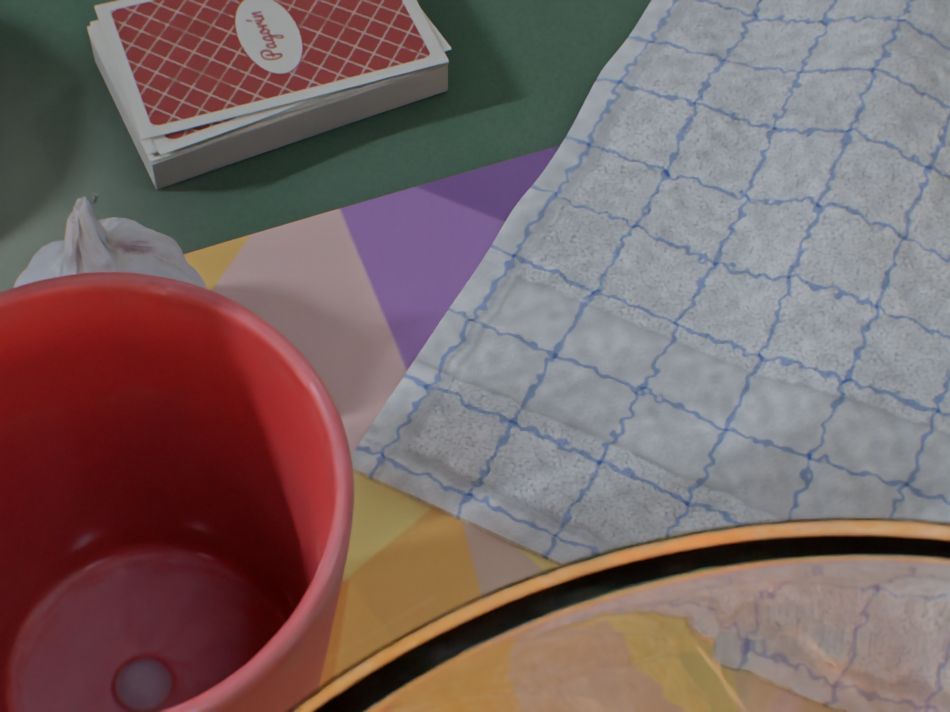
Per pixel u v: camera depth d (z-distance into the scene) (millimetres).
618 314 477
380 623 424
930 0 527
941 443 440
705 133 511
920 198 481
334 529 328
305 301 480
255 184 509
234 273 486
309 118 512
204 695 309
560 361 467
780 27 538
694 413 458
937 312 466
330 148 517
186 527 421
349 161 514
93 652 408
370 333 474
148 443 399
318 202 505
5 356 368
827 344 461
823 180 486
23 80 533
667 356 469
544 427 455
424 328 476
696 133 511
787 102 510
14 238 496
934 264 473
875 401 449
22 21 549
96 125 522
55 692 402
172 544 425
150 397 386
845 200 480
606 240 489
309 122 513
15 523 399
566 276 484
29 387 377
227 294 481
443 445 451
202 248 495
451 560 434
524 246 488
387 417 456
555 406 459
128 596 418
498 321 475
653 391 462
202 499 411
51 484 400
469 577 431
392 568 432
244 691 311
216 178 510
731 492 444
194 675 405
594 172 507
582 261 486
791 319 468
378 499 444
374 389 464
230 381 372
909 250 474
